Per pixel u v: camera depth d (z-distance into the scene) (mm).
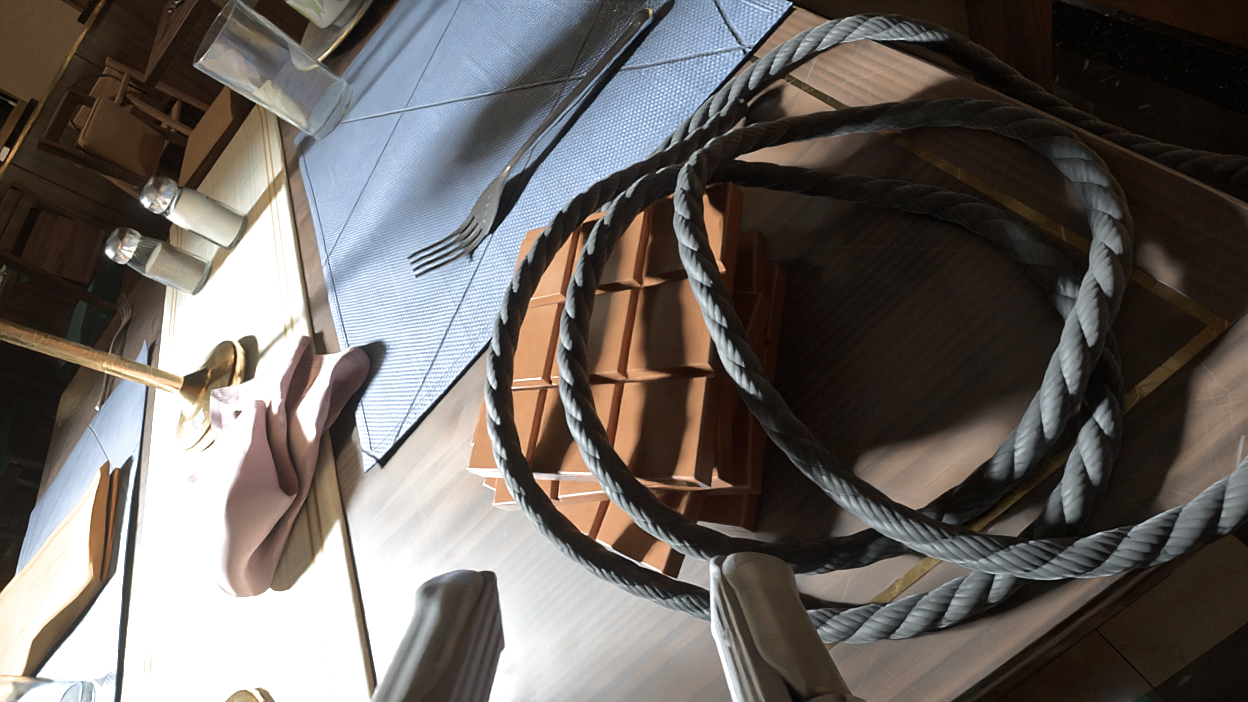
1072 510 142
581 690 212
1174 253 154
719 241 183
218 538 339
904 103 206
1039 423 149
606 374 192
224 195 739
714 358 173
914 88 218
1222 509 125
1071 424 155
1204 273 149
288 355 446
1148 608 677
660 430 172
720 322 166
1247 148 769
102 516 553
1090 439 144
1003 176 188
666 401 174
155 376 475
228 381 480
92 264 2438
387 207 441
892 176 211
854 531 178
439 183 406
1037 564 136
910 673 157
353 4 648
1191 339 146
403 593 286
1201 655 637
